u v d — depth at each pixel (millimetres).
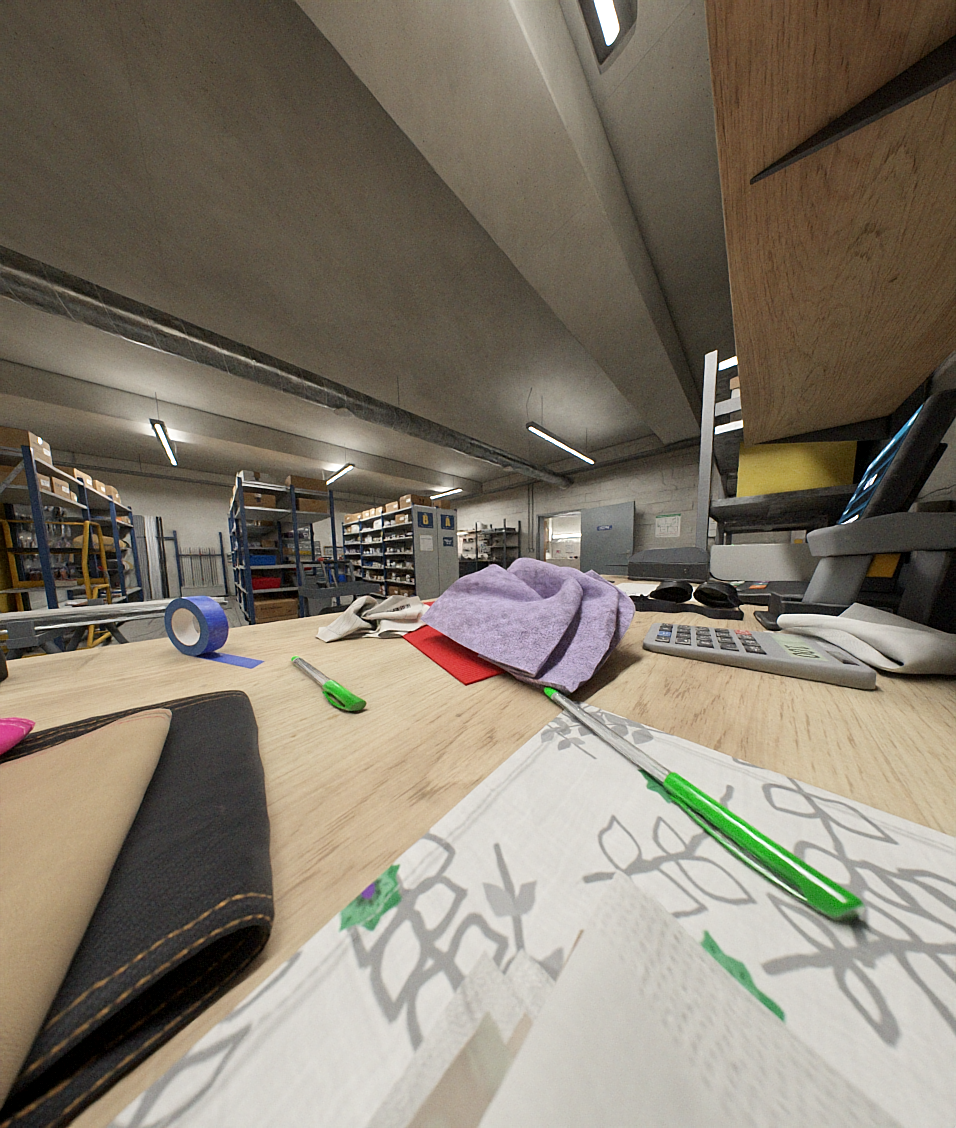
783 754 131
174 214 1337
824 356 486
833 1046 53
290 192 1260
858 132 226
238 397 2872
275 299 1783
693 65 942
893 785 113
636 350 1882
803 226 292
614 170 1161
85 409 2586
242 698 167
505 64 780
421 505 3877
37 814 81
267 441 3550
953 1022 56
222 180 1218
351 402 2183
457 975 62
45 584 1842
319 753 135
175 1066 52
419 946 67
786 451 990
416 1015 57
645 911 63
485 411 3198
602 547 4319
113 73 947
